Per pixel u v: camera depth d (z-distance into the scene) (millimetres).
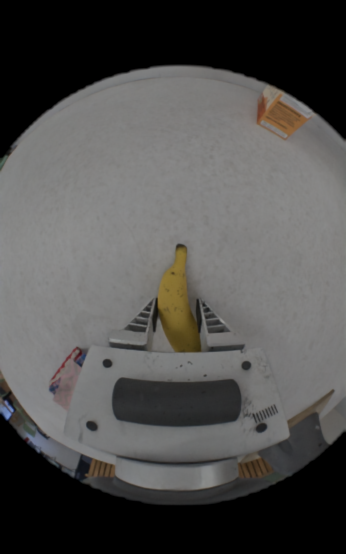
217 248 177
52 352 185
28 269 168
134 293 179
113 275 176
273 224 176
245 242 177
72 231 167
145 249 174
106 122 140
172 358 93
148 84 114
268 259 181
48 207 158
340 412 342
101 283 176
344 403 395
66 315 179
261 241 178
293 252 181
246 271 181
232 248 178
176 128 152
